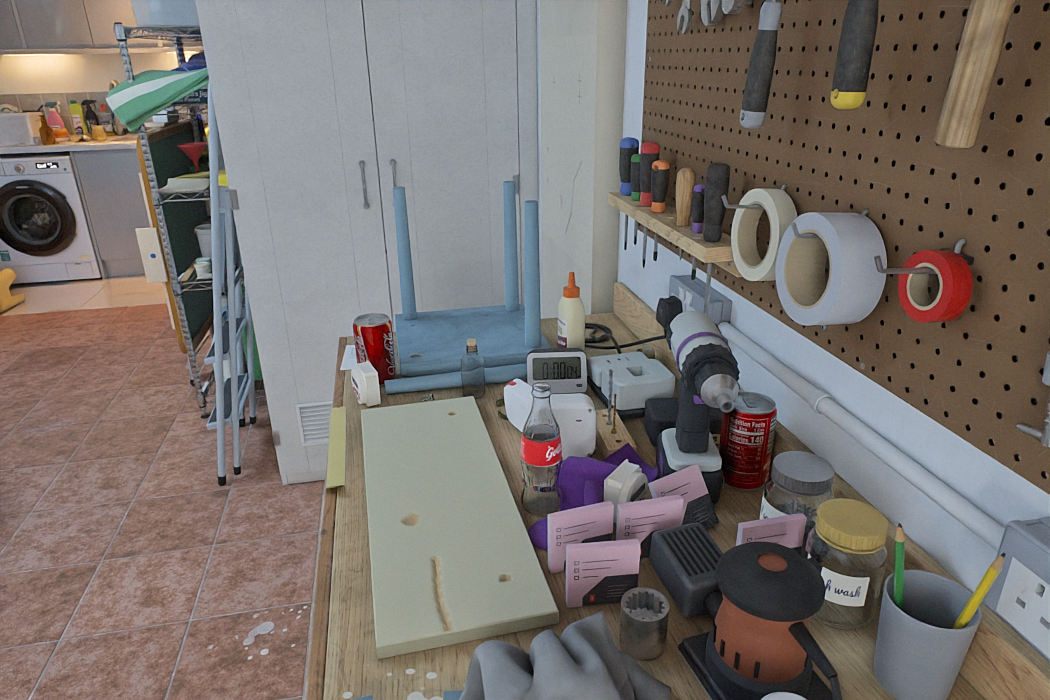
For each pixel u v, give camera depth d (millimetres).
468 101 2140
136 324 4091
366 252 2252
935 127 616
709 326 855
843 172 743
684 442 893
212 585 2057
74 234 4748
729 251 946
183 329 2850
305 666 1781
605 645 604
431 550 803
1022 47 527
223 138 2042
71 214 4690
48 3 4501
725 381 747
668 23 1134
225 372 3051
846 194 742
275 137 2069
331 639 707
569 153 1660
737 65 935
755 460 908
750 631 593
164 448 2785
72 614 1962
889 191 683
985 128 565
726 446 921
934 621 652
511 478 968
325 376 2384
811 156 795
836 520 691
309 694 647
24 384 3359
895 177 669
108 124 5090
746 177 940
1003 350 569
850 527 680
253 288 2223
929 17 611
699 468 881
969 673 644
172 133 3033
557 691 536
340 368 1315
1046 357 532
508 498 894
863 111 704
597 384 1175
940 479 684
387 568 777
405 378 1217
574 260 1707
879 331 712
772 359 937
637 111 1372
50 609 1979
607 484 856
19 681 1751
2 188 4550
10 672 1777
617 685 578
